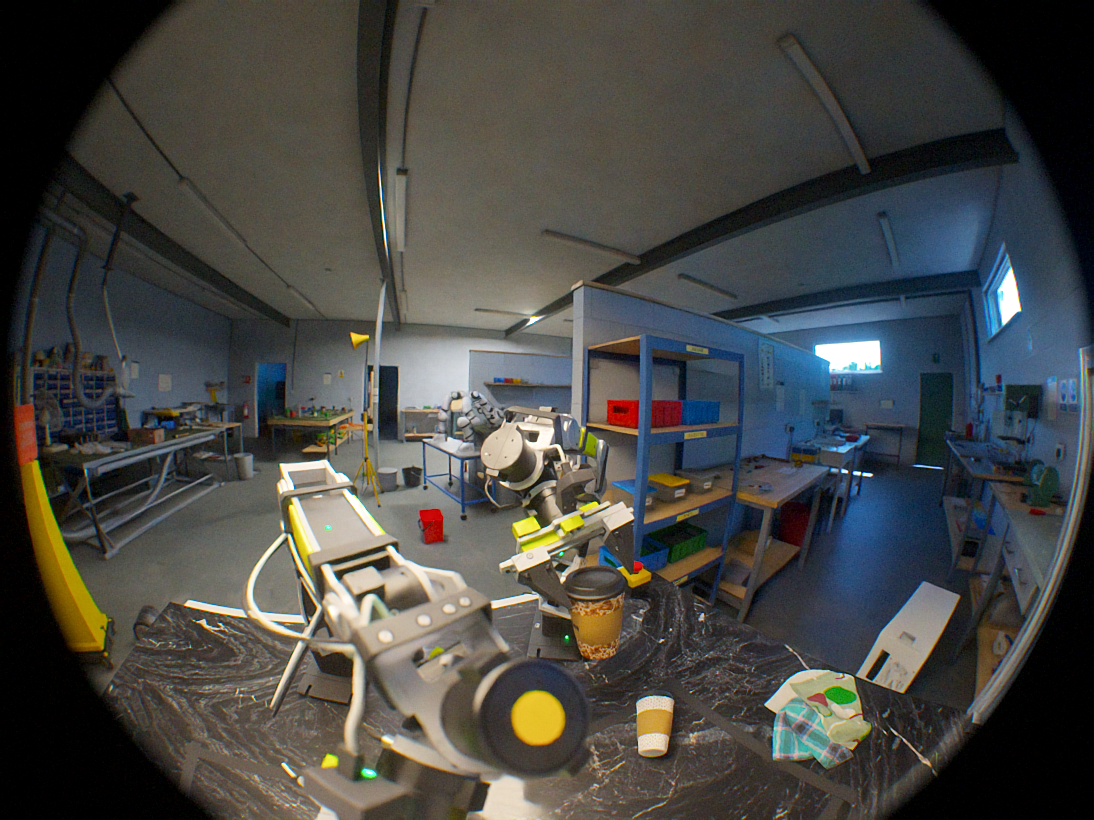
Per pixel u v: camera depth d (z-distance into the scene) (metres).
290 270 3.436
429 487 4.008
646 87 1.161
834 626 1.001
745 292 4.411
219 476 2.805
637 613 0.614
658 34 0.776
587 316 1.531
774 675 0.328
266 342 5.911
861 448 2.704
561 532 0.361
